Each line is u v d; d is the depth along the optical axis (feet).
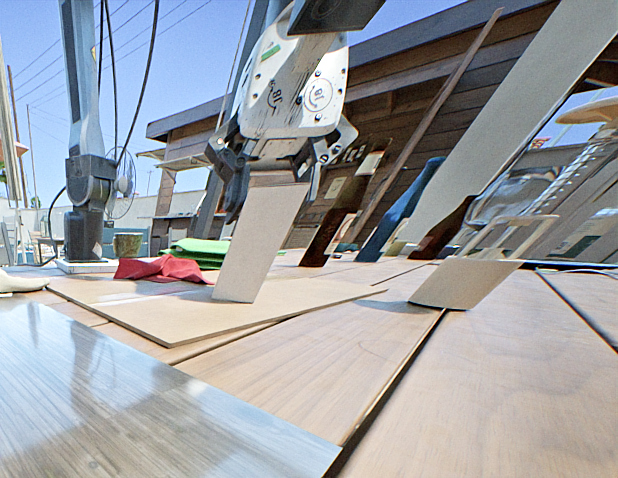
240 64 4.966
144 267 1.285
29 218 44.501
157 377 0.455
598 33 4.309
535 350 0.596
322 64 0.718
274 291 1.086
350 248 3.470
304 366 0.510
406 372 0.510
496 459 0.304
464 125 7.259
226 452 0.302
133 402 0.388
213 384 0.446
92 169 1.296
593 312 0.905
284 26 0.721
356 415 0.375
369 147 12.724
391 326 0.739
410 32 6.962
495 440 0.332
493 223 0.792
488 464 0.297
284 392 0.426
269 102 0.748
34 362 0.501
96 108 1.247
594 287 1.357
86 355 0.532
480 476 0.282
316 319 0.791
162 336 0.605
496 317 0.834
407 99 11.299
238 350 0.576
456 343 0.629
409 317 0.822
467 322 0.782
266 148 0.820
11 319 0.739
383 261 2.571
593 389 0.446
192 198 22.323
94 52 1.146
